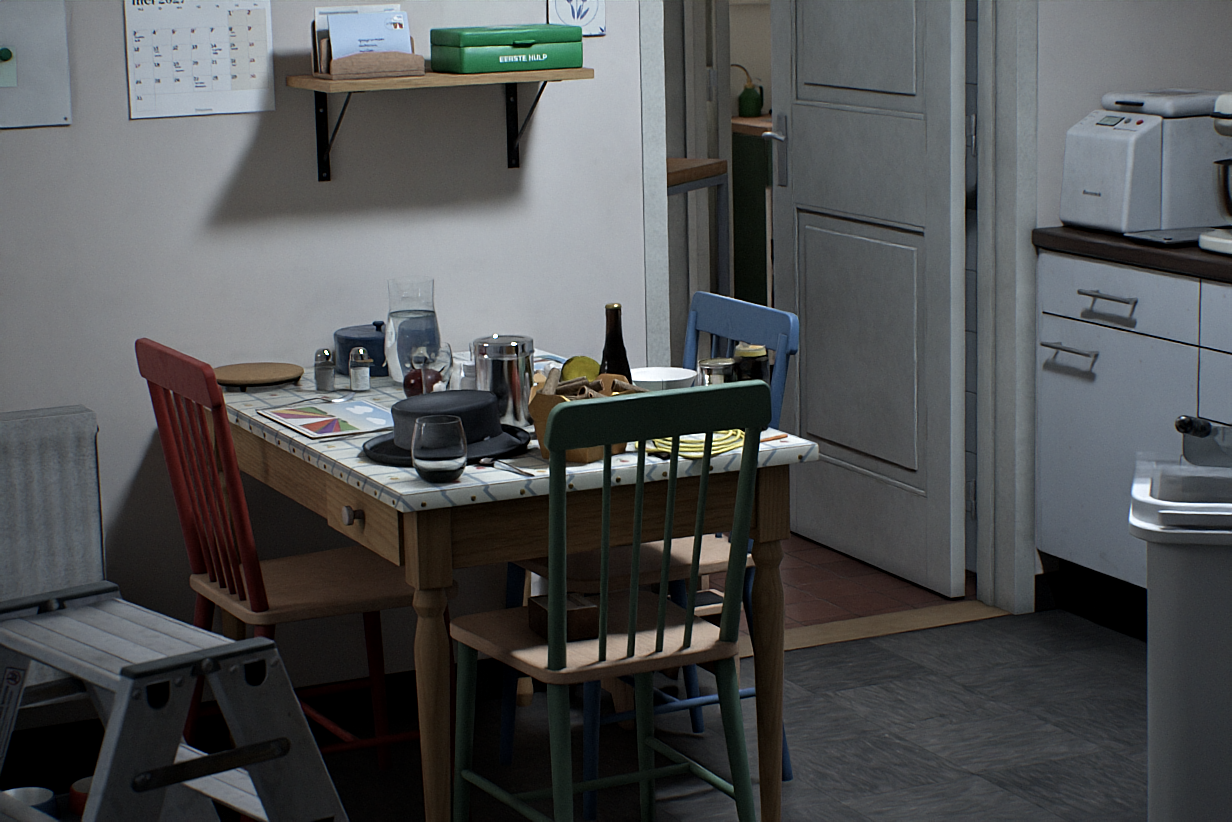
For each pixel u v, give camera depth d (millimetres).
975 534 6651
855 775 5169
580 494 4423
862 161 6580
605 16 5575
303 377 5294
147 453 5305
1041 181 6120
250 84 5271
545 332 5639
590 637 4448
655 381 4782
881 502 6663
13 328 5149
